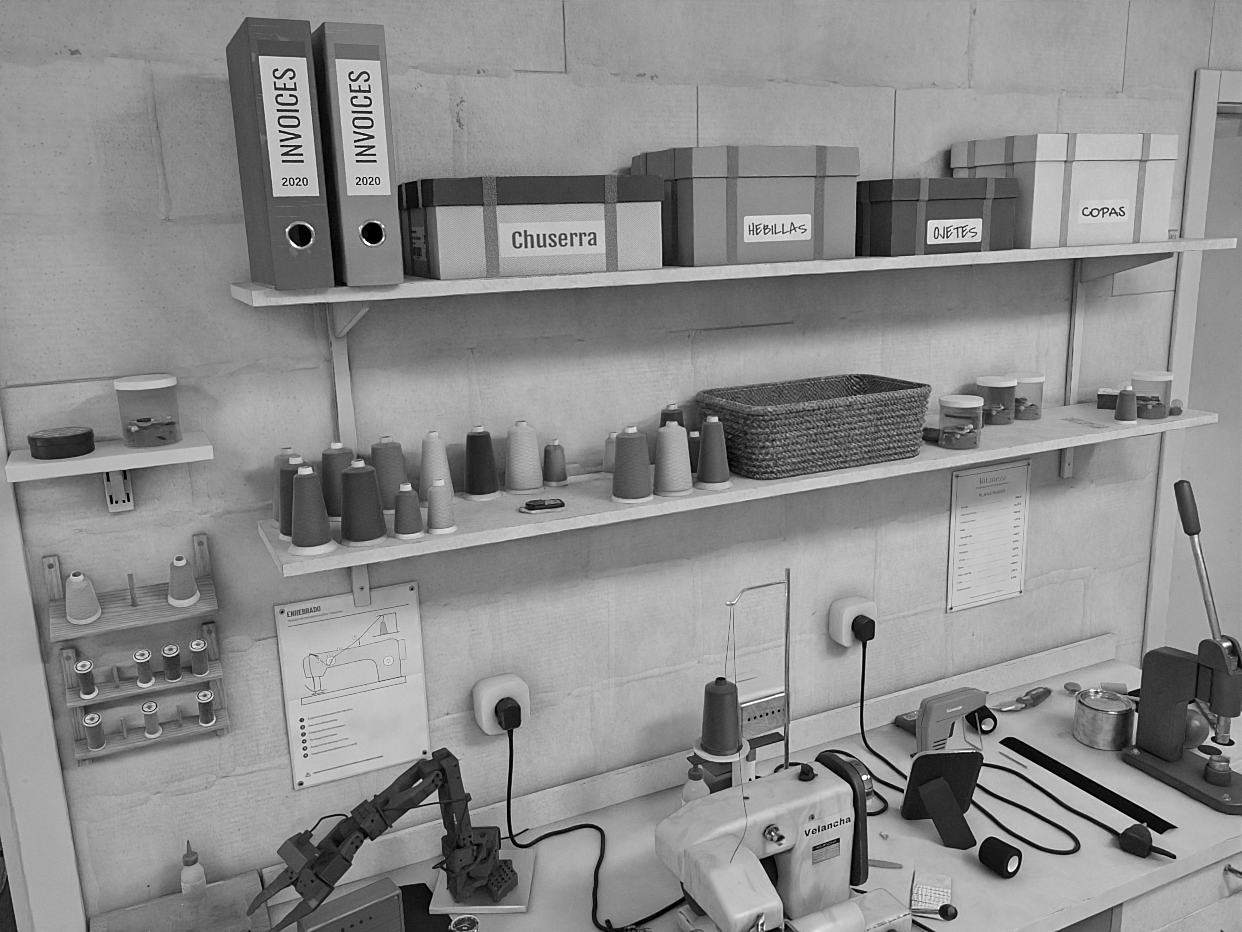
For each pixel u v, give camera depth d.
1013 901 1.588
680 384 1.794
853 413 1.679
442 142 1.535
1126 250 1.866
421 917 1.591
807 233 1.580
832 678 2.078
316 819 1.653
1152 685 1.936
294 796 1.630
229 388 1.471
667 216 1.557
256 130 1.198
